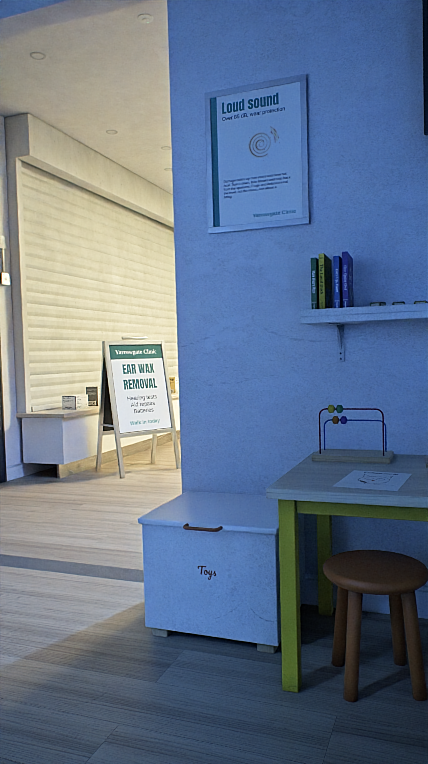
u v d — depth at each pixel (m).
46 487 3.900
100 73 3.566
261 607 1.645
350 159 1.869
